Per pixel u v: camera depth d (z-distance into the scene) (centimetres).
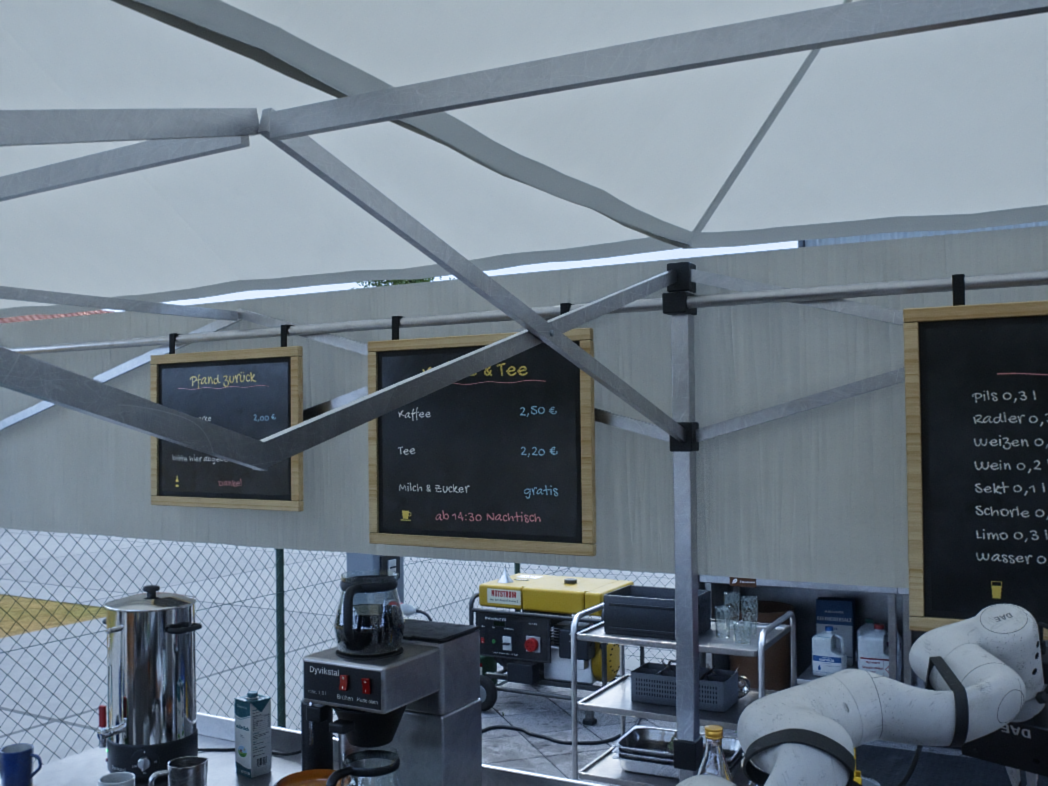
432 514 266.9
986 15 77.9
